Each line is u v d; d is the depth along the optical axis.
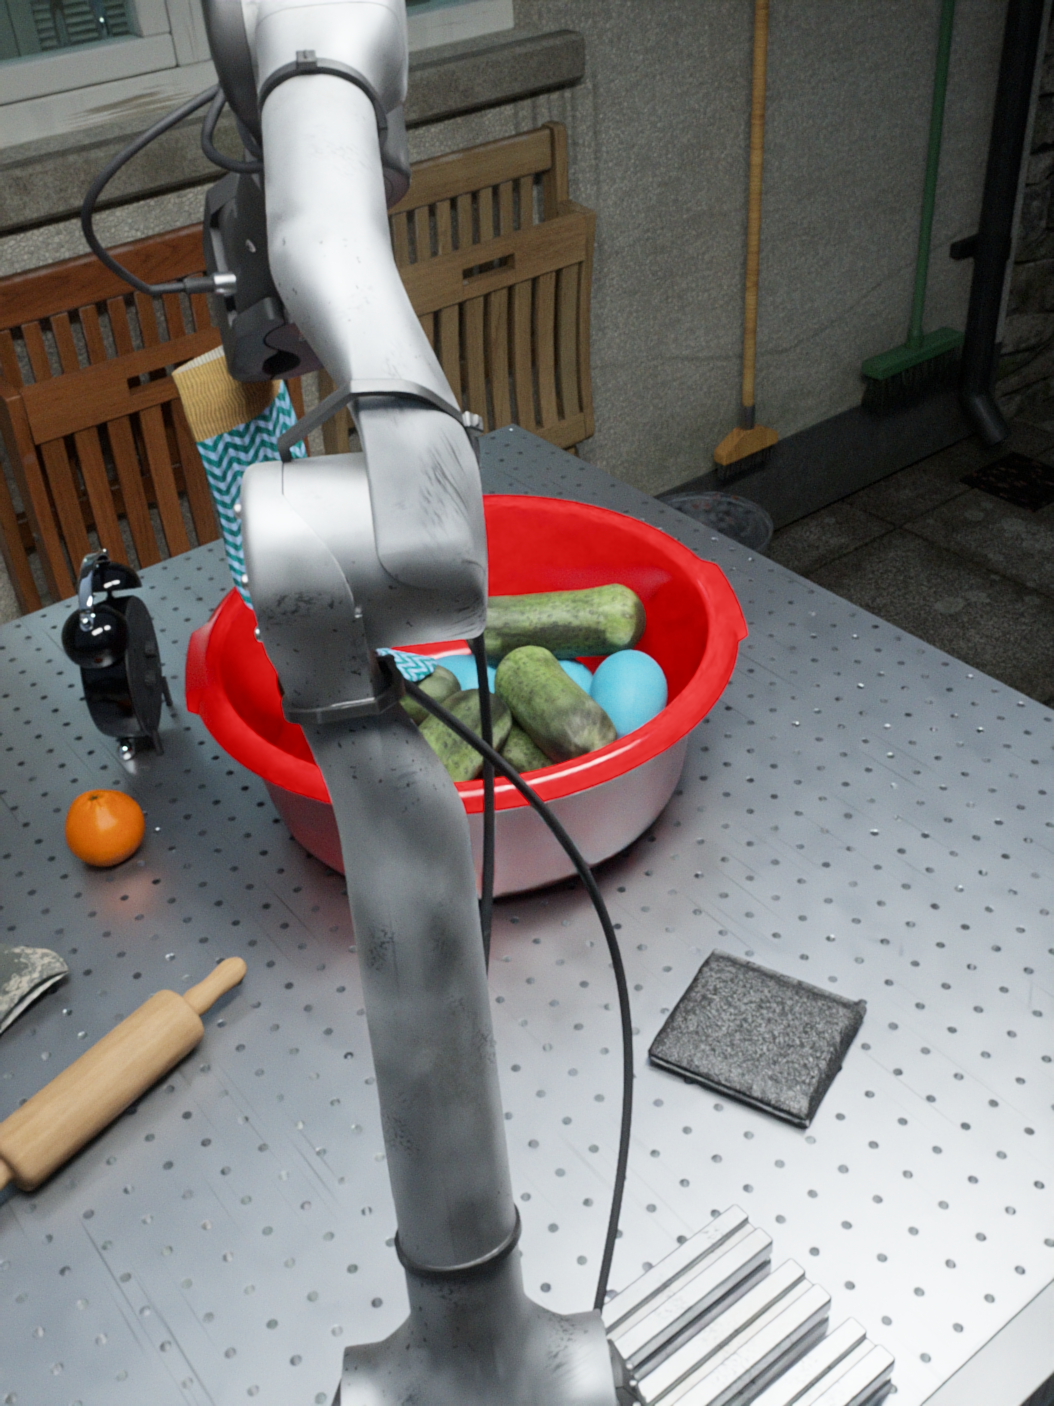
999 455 3.340
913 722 1.117
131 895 1.015
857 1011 0.871
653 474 2.805
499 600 1.102
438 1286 0.520
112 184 1.851
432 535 0.433
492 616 1.094
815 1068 0.836
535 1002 0.912
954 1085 0.840
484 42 2.168
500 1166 0.519
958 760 1.076
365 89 0.493
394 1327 0.741
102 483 1.914
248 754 0.918
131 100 1.920
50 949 0.977
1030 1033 0.867
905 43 2.685
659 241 2.535
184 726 1.173
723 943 0.942
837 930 0.945
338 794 0.471
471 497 0.441
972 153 2.952
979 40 2.807
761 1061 0.842
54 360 1.957
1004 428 3.213
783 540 3.090
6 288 1.800
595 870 1.009
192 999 0.894
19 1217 0.808
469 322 2.158
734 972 0.899
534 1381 0.534
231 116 1.914
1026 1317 0.727
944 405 3.299
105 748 1.156
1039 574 2.918
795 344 2.887
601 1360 0.543
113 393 1.843
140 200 1.929
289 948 0.964
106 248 1.868
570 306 2.271
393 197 0.614
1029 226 3.186
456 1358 0.527
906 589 2.905
